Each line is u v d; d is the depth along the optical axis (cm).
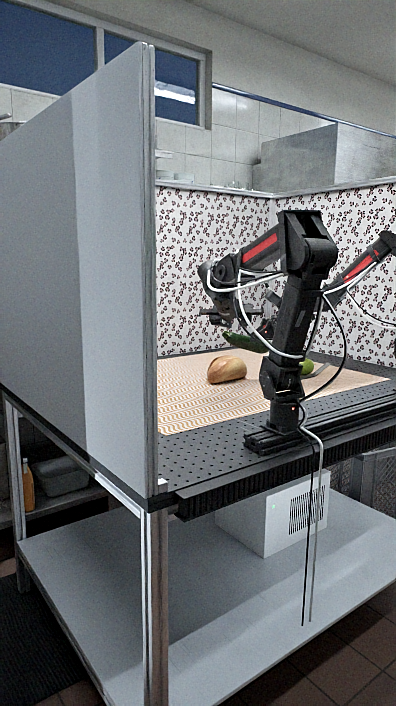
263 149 301.2
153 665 85.7
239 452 95.6
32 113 226.1
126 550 157.5
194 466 89.0
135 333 72.7
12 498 159.2
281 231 87.9
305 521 163.4
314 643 148.8
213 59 281.4
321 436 104.0
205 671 111.6
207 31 275.7
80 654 120.2
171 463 90.2
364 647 147.4
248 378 154.5
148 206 68.3
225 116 293.4
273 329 135.2
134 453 77.8
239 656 115.9
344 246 183.0
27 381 122.9
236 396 134.1
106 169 74.0
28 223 107.4
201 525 172.7
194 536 165.8
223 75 287.6
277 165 293.6
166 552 82.8
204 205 189.1
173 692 106.2
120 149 69.8
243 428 109.2
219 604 133.3
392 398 123.2
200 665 113.3
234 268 105.3
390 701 129.4
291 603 133.9
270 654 116.6
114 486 91.7
